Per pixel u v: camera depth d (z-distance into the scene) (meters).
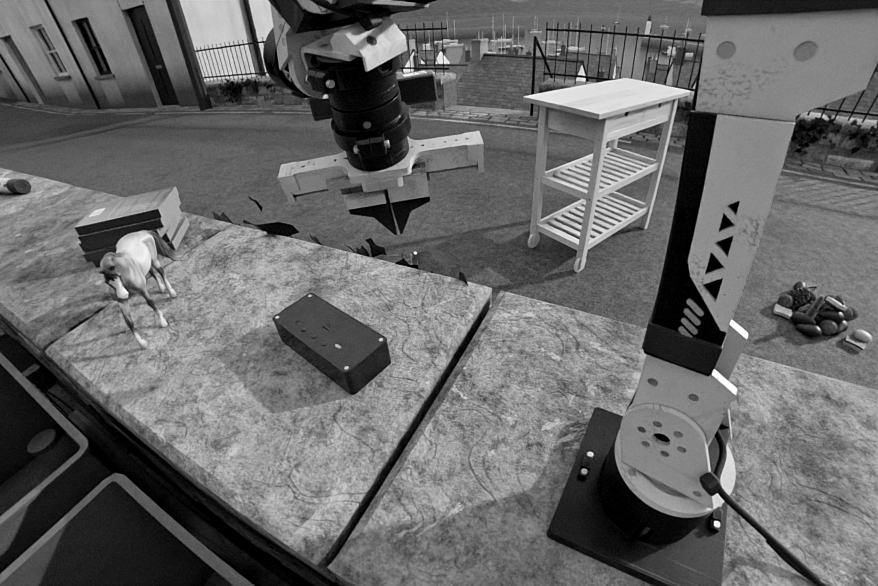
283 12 0.244
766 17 0.111
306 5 0.234
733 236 0.151
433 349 0.497
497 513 0.331
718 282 0.167
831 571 0.262
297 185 0.350
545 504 0.334
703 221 0.157
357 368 0.427
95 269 0.693
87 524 0.424
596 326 0.510
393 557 0.304
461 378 0.456
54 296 0.628
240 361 0.488
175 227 0.761
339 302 0.572
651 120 1.939
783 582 0.261
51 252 0.766
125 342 0.524
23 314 0.591
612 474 0.292
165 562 0.539
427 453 0.382
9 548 0.417
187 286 0.626
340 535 0.332
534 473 0.359
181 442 0.395
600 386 0.433
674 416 0.219
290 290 0.601
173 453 0.388
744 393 0.406
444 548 0.309
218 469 0.371
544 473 0.358
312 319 0.485
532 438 0.389
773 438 0.359
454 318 0.539
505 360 0.474
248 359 0.490
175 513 0.726
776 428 0.367
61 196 1.060
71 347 0.520
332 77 0.258
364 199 0.362
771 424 0.372
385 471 0.393
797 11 0.104
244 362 0.487
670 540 0.276
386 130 0.300
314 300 0.514
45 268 0.711
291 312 0.497
